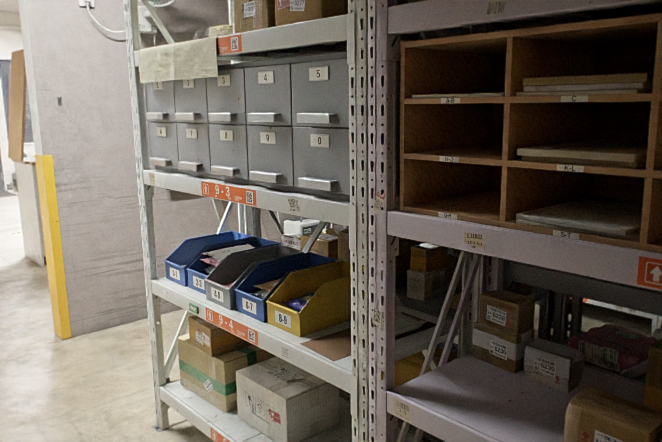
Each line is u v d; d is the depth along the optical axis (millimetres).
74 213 3532
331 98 1513
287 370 2243
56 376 3103
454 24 1179
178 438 2508
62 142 3433
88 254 3619
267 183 1806
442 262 2165
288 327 1858
